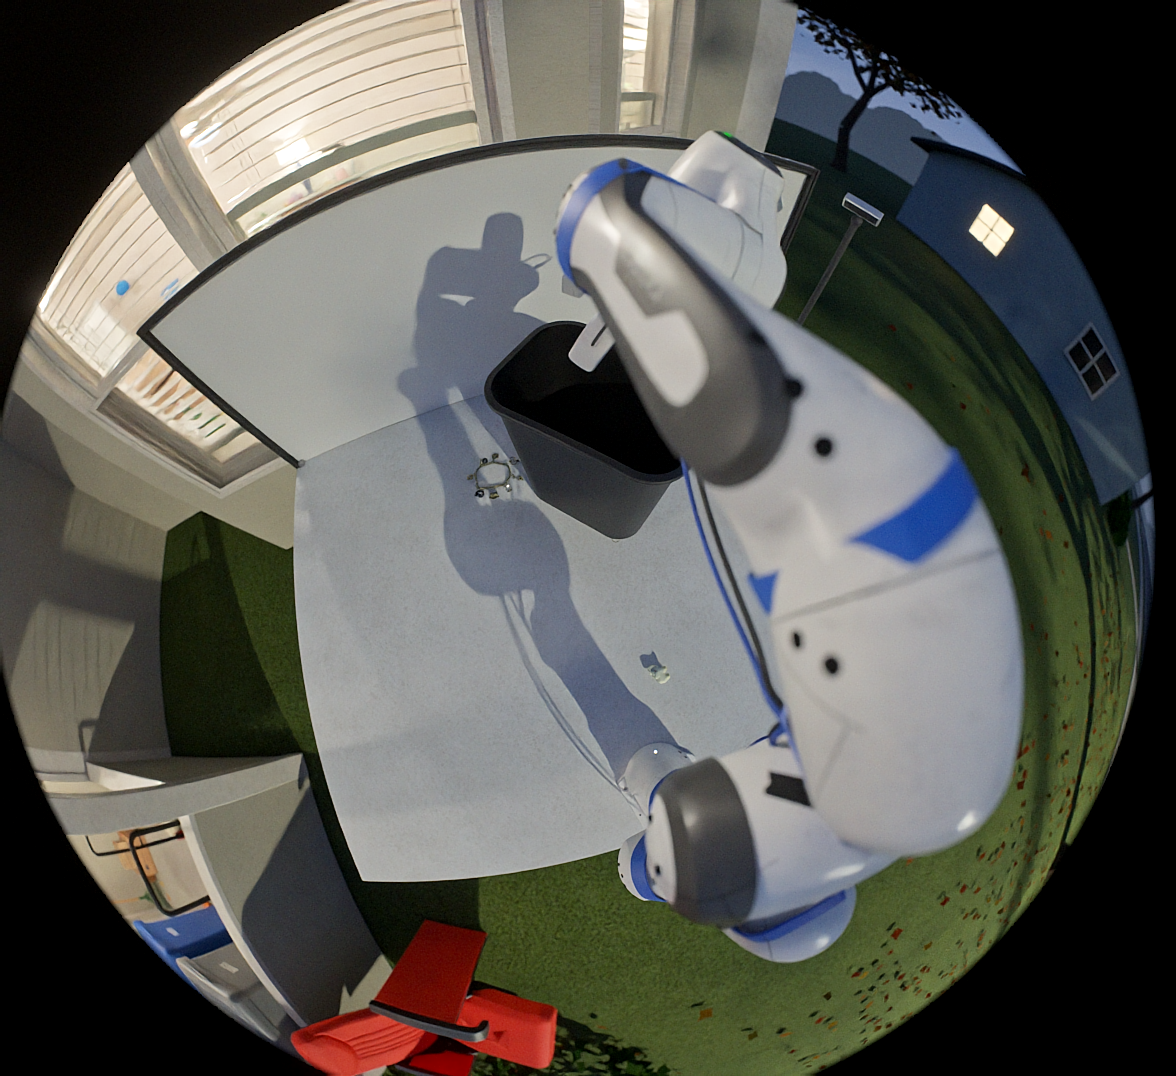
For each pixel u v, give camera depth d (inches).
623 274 5.26
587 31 7.57
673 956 36.89
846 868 3.58
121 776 19.90
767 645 29.30
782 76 15.84
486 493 34.54
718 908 3.90
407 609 30.96
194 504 38.59
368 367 28.93
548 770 26.41
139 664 46.63
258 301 17.29
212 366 19.46
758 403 3.65
